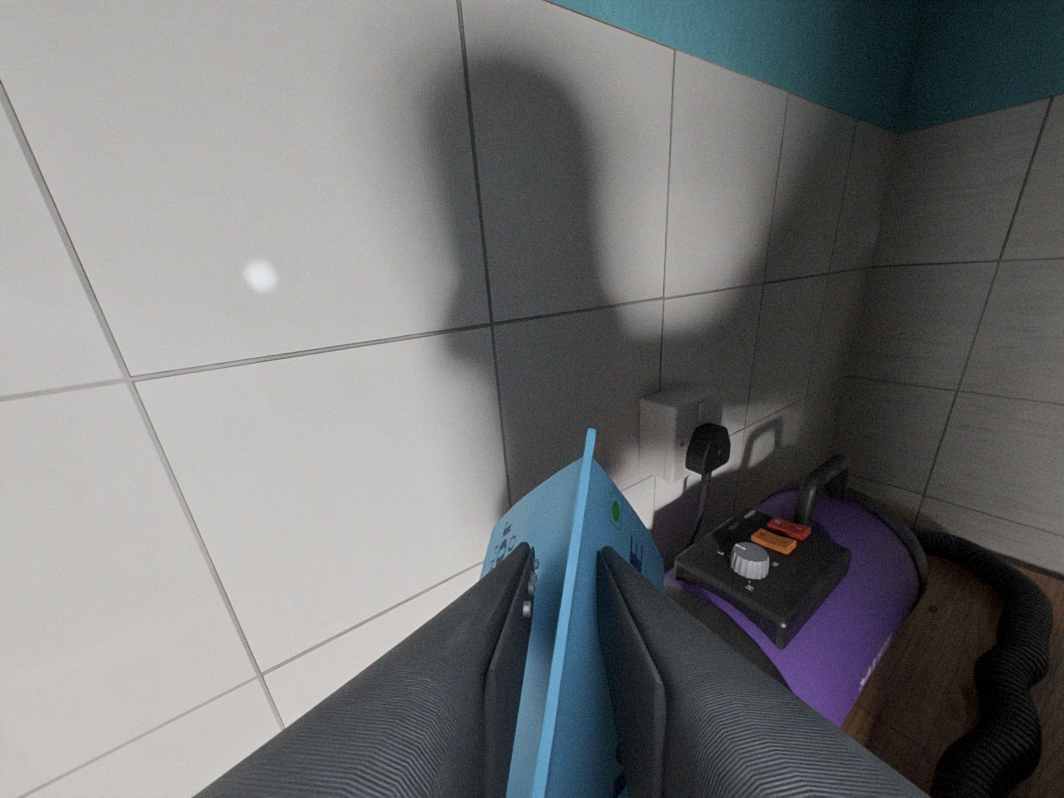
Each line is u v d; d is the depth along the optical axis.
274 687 0.260
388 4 0.205
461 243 0.259
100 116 0.160
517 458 0.332
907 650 0.481
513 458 0.330
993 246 0.572
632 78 0.304
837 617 0.335
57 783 0.206
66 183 0.159
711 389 0.414
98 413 0.181
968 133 0.565
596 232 0.321
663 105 0.329
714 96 0.361
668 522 0.504
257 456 0.222
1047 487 0.588
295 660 0.264
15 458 0.170
